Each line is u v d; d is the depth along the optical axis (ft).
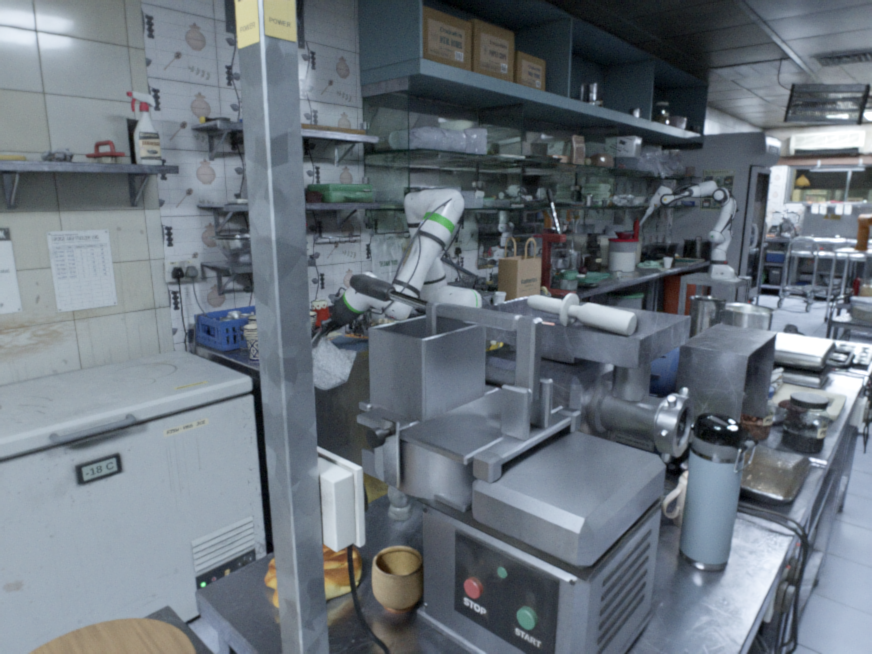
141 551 5.753
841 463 6.541
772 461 4.227
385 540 3.316
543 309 3.999
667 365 4.113
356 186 8.960
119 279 7.207
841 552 7.643
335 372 7.076
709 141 18.656
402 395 2.646
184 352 7.440
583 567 1.985
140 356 7.550
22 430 4.876
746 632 2.577
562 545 1.992
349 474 1.868
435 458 2.436
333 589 2.782
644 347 2.975
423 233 6.733
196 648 2.492
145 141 6.585
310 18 8.686
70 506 5.181
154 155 6.694
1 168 5.445
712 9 11.173
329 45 9.018
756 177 17.960
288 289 1.657
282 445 1.752
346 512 1.879
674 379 4.087
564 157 12.951
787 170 29.043
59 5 6.263
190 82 7.494
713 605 2.758
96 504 5.354
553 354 3.628
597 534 1.964
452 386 2.707
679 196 14.781
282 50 1.526
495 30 10.219
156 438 5.705
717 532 2.932
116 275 7.173
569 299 3.847
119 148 6.971
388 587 2.637
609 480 2.226
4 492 4.764
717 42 13.515
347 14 9.180
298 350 1.716
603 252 16.557
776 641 3.416
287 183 1.601
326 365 7.001
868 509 8.715
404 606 2.664
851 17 11.443
